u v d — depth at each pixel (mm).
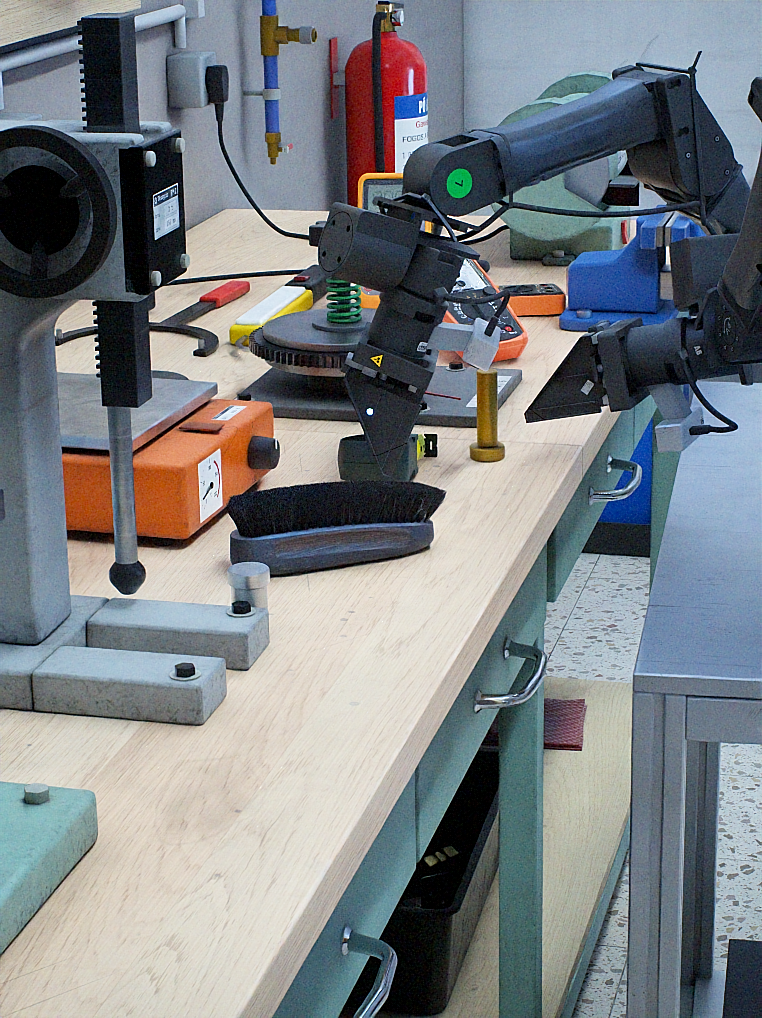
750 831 3442
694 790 2652
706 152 2098
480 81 5100
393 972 1479
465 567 1869
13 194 1493
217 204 3466
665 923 1771
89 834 1373
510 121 2930
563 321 2673
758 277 1921
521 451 2192
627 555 4677
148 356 1586
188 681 1559
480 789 2916
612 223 3053
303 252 3152
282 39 3507
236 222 3380
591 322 2661
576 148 2049
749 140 4992
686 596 1873
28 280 1495
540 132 2030
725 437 2325
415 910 2493
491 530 1961
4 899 1253
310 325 2383
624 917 3187
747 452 2272
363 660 1674
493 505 2029
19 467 1587
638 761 1735
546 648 4186
